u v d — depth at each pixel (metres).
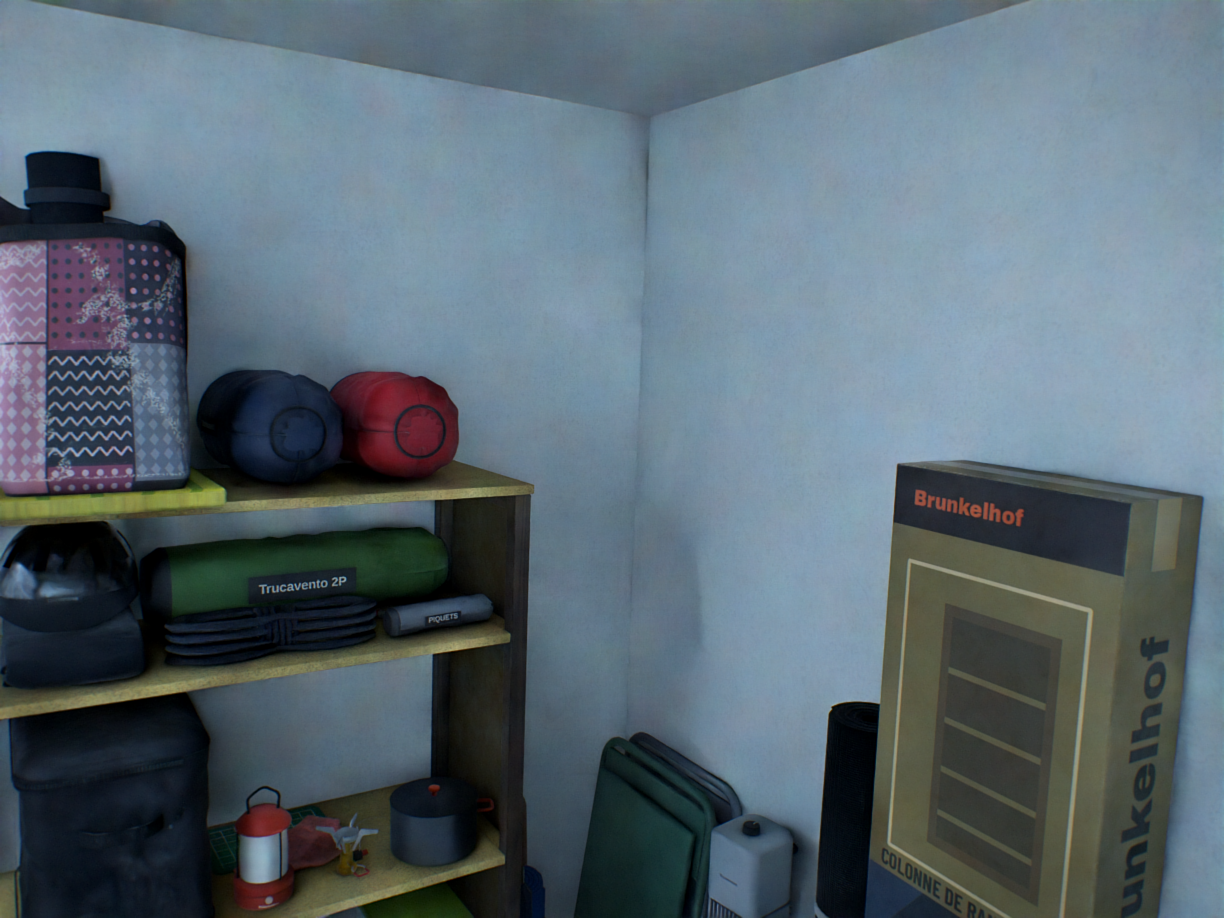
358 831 1.787
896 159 1.679
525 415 2.209
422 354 2.060
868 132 1.730
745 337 2.030
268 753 1.983
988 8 1.495
